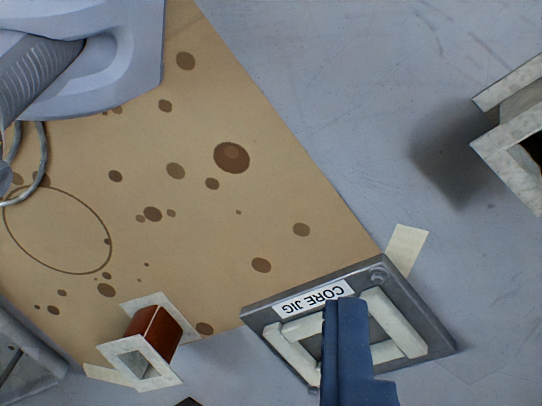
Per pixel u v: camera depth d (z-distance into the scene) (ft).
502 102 1.121
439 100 1.156
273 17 1.136
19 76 0.951
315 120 1.240
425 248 1.362
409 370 1.600
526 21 1.041
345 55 1.147
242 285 1.554
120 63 1.121
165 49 1.221
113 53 1.113
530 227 1.270
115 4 1.030
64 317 1.797
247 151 1.316
